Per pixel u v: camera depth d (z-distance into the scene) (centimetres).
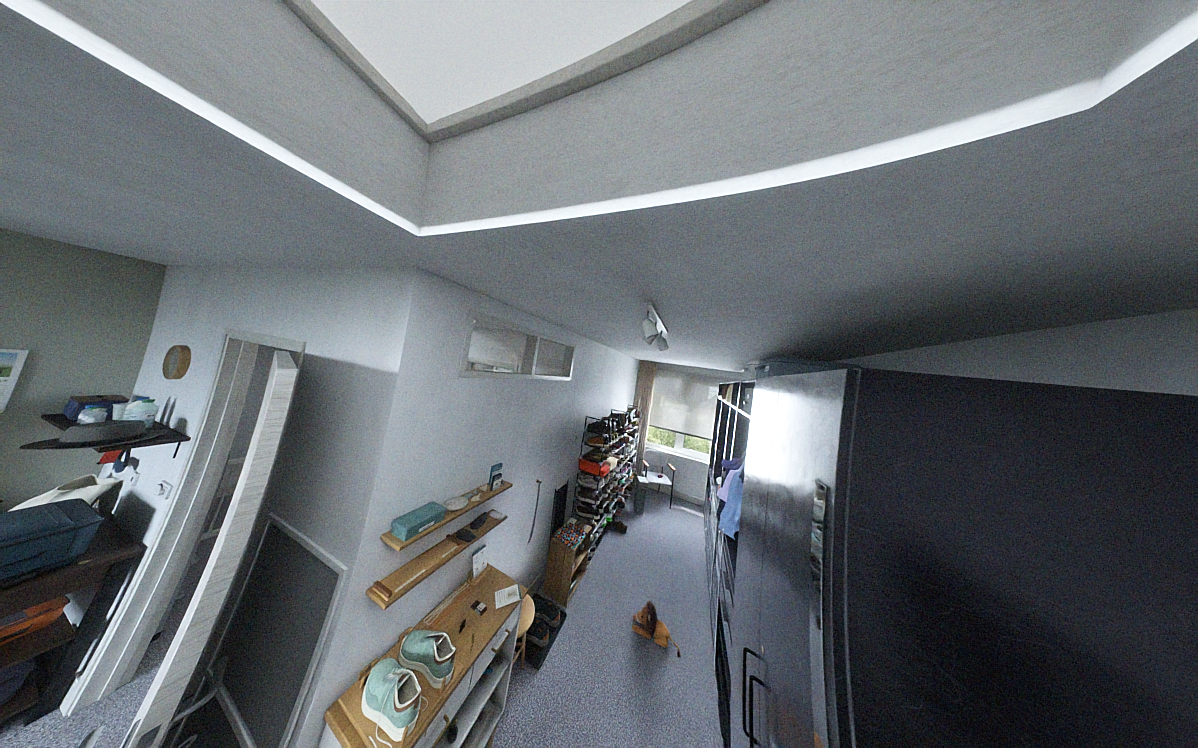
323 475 127.9
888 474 57.3
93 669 181.2
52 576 172.2
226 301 194.4
